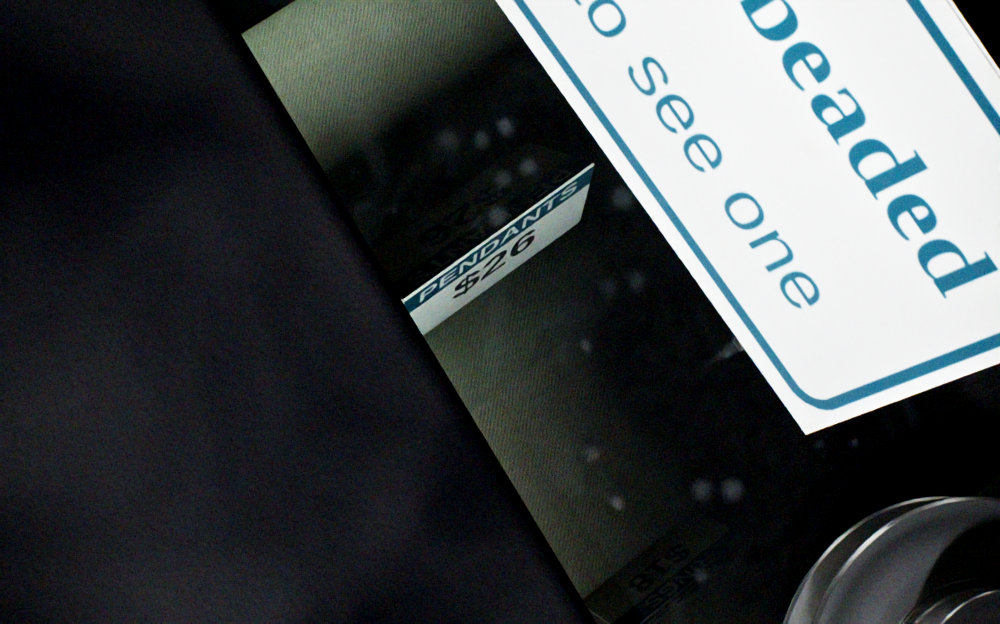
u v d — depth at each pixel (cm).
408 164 72.5
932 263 24.1
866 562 26.1
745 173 25.2
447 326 72.5
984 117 22.6
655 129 25.7
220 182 24.5
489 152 73.3
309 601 24.4
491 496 25.0
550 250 73.6
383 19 72.7
